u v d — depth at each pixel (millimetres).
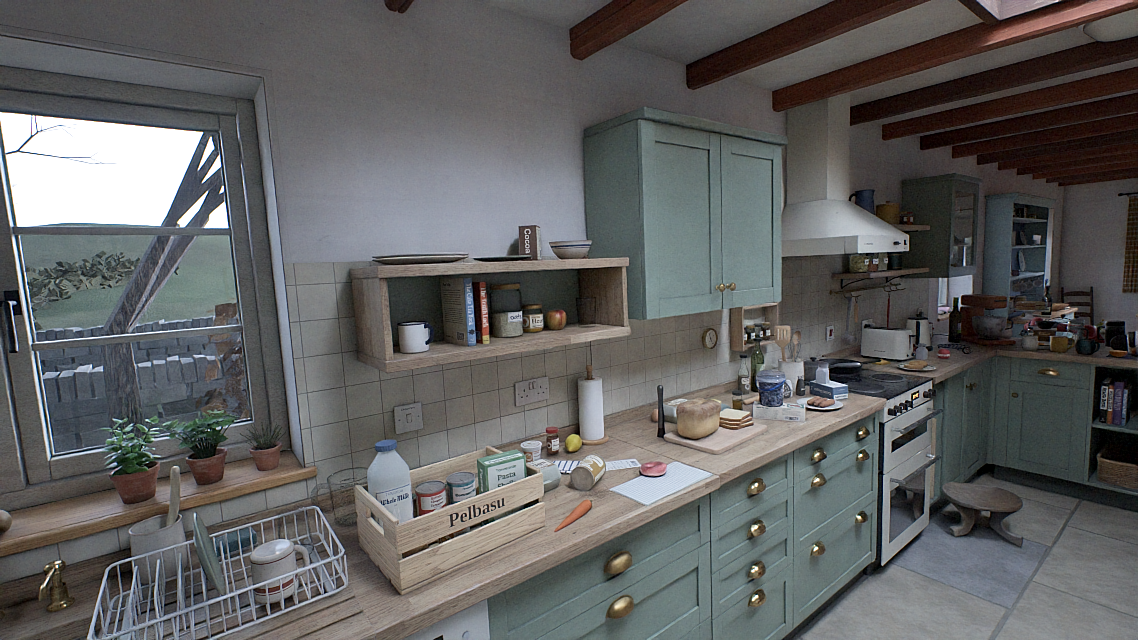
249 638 962
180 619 1022
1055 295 7091
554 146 1888
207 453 1345
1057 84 2804
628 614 1443
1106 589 2336
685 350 2385
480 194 1719
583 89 1952
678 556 1550
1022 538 2683
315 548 1267
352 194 1475
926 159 4023
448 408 1681
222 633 976
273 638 956
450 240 1664
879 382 2664
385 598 1059
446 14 1609
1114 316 6755
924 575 2500
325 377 1448
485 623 1128
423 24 1567
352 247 1483
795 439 1876
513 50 1761
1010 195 4780
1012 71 2456
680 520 1557
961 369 2956
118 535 1196
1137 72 2574
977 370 3240
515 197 1800
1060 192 6894
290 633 967
